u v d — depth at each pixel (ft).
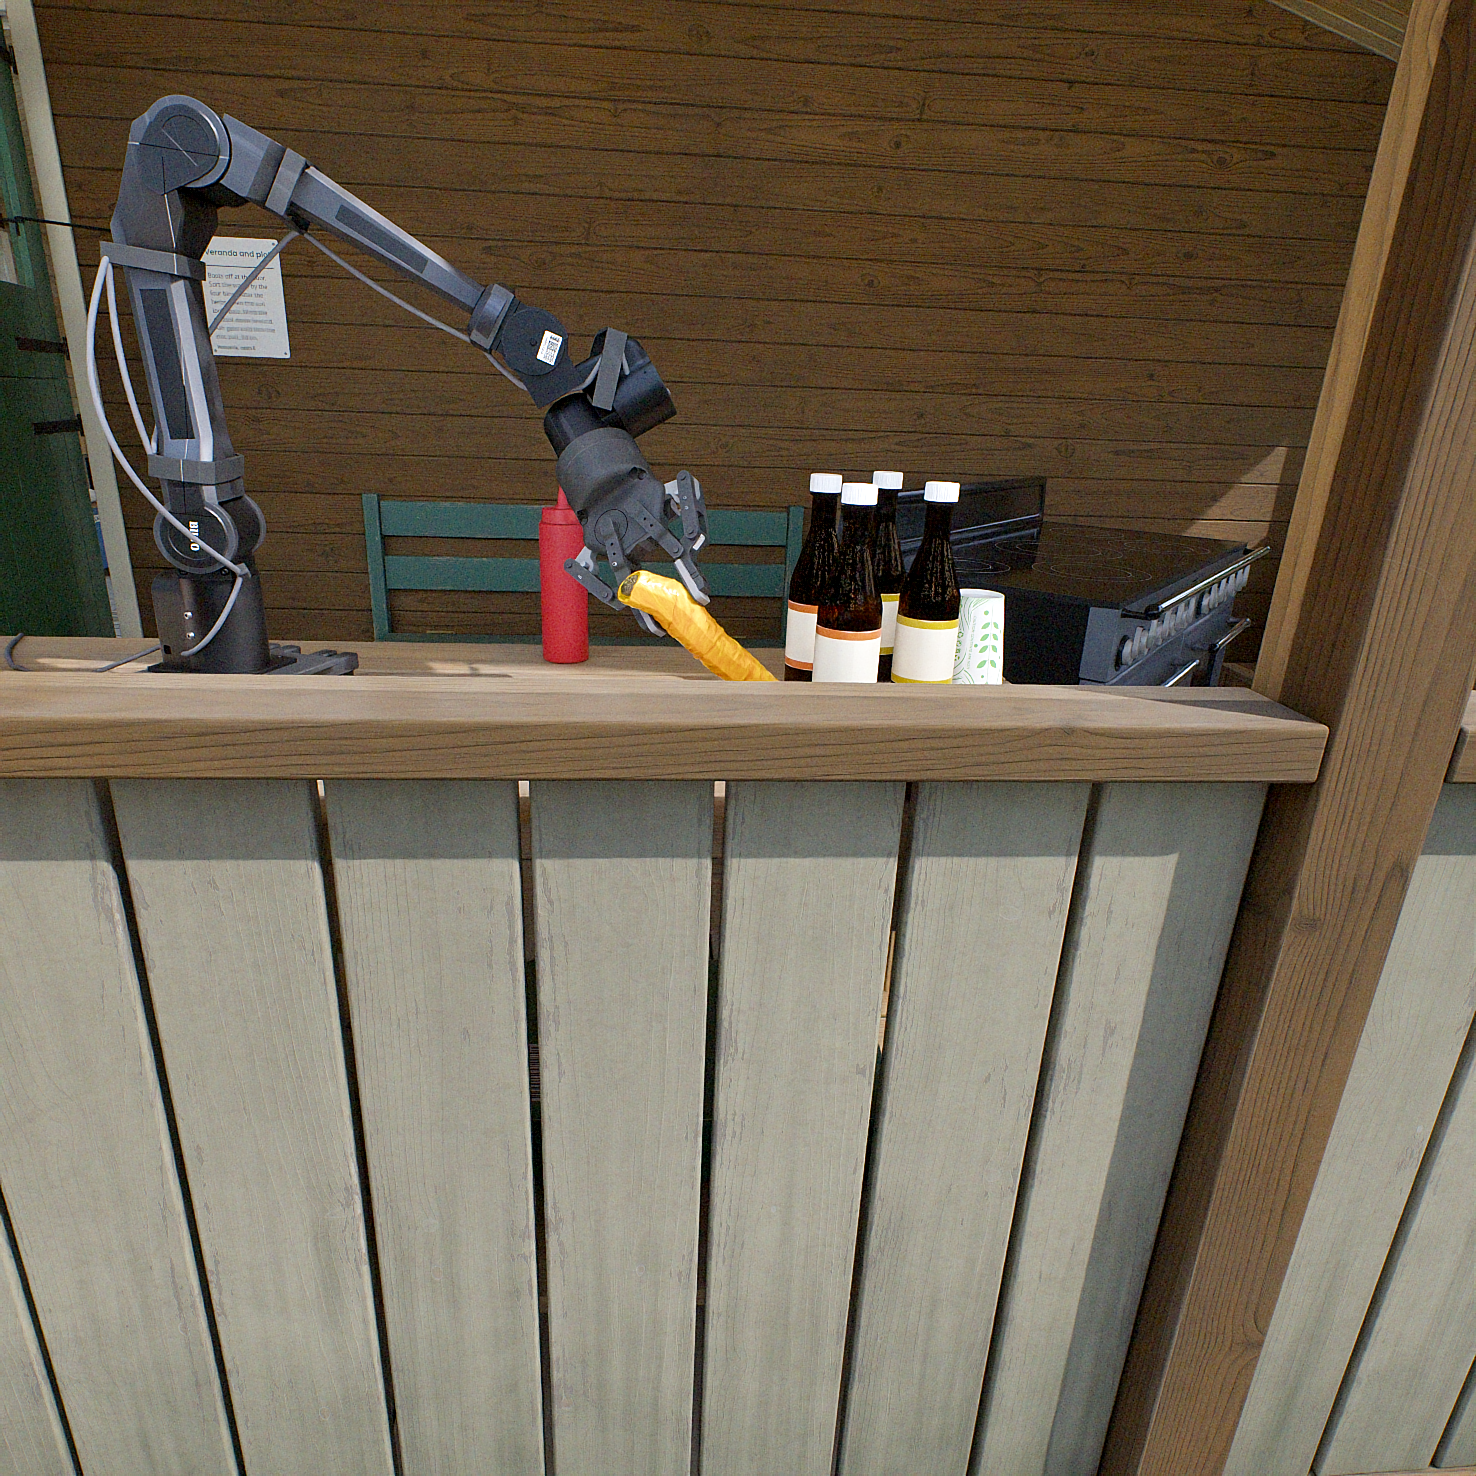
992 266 8.854
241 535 2.600
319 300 8.481
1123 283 8.986
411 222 8.332
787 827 2.042
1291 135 8.671
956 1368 2.661
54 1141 2.160
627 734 1.818
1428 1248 2.653
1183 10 8.265
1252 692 2.163
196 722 1.742
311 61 7.875
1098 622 4.881
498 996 2.126
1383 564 1.828
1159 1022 2.304
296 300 8.466
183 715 1.744
